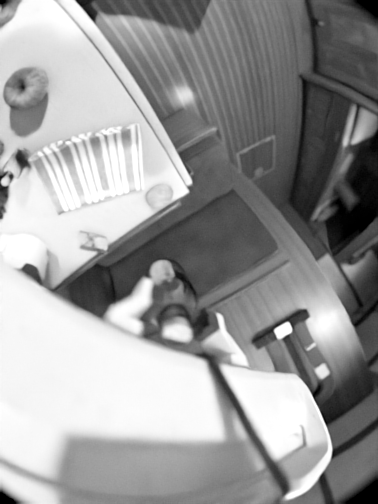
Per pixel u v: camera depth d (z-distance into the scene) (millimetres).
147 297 86
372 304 1230
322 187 1441
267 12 296
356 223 1765
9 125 160
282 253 801
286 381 76
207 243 935
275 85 825
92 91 199
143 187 412
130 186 386
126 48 459
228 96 866
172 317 91
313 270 741
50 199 333
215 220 966
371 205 1335
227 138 1167
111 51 160
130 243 1015
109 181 360
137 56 517
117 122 270
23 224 338
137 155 335
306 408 60
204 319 108
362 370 426
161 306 89
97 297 900
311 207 1843
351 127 708
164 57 562
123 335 52
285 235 863
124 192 391
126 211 475
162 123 872
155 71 622
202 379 53
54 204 325
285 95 909
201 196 926
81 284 836
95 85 192
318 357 542
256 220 870
